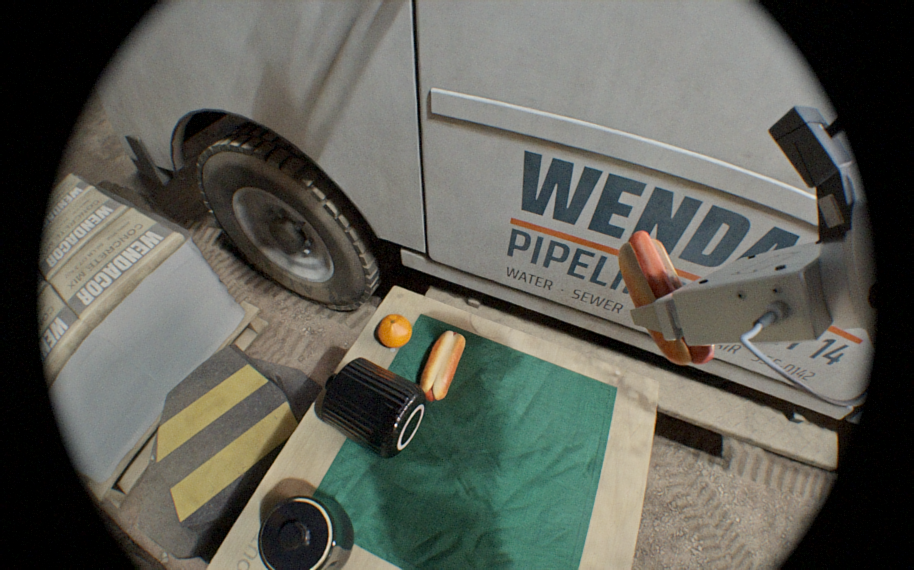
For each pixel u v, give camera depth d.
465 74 0.628
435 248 1.013
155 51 0.862
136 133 1.213
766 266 0.210
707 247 0.678
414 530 0.468
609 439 0.548
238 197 1.278
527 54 0.563
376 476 0.509
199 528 0.886
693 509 1.172
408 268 1.821
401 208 0.957
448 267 1.070
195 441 0.989
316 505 0.395
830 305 0.171
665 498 1.199
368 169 0.901
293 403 1.127
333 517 0.390
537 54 0.557
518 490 0.502
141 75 0.958
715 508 1.170
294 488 0.494
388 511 0.482
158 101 1.022
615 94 0.554
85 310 0.902
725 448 1.301
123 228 1.110
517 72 0.591
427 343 0.644
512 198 0.787
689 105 0.518
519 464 0.524
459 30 0.574
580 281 0.885
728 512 1.158
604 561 0.447
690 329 0.240
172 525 0.925
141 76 0.962
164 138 1.162
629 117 0.571
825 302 0.174
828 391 0.787
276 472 0.506
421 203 0.916
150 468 1.017
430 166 0.812
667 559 1.078
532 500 0.494
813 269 0.173
